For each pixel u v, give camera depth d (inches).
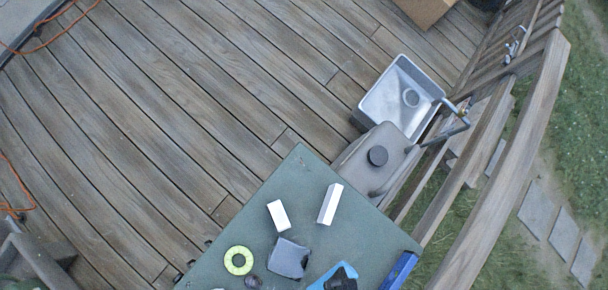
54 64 55.32
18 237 34.90
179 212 54.59
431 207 38.13
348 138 63.18
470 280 24.55
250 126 60.18
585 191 97.10
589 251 94.50
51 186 50.65
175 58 60.34
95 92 55.98
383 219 30.84
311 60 65.37
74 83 55.46
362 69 67.05
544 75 31.51
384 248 30.24
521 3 62.12
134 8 61.01
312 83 64.31
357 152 43.27
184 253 53.20
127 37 59.46
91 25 58.51
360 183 41.81
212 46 62.23
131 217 52.71
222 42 62.79
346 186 30.88
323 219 27.22
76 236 49.85
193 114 58.75
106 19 59.41
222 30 63.40
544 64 32.04
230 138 59.08
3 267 34.72
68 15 57.95
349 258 29.45
